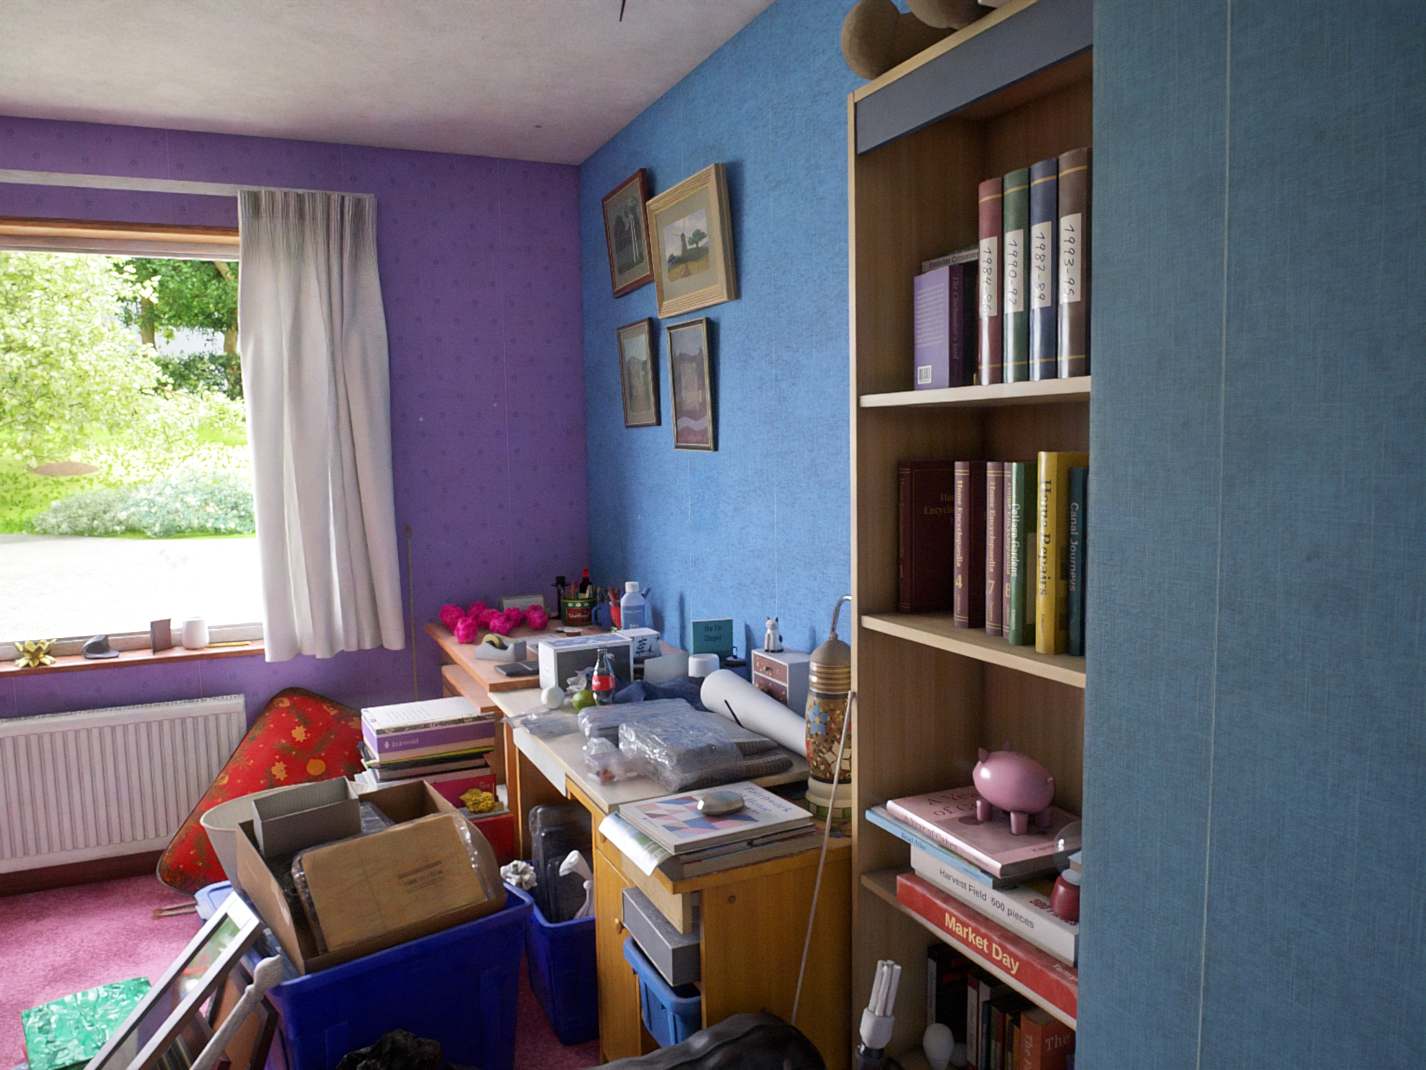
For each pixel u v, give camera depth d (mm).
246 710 3420
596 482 3761
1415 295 611
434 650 3667
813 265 2279
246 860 2133
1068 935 1286
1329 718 678
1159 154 777
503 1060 2189
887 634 1700
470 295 3619
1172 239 771
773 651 2381
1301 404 684
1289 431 693
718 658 2594
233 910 2055
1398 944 641
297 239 3241
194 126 3169
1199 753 776
